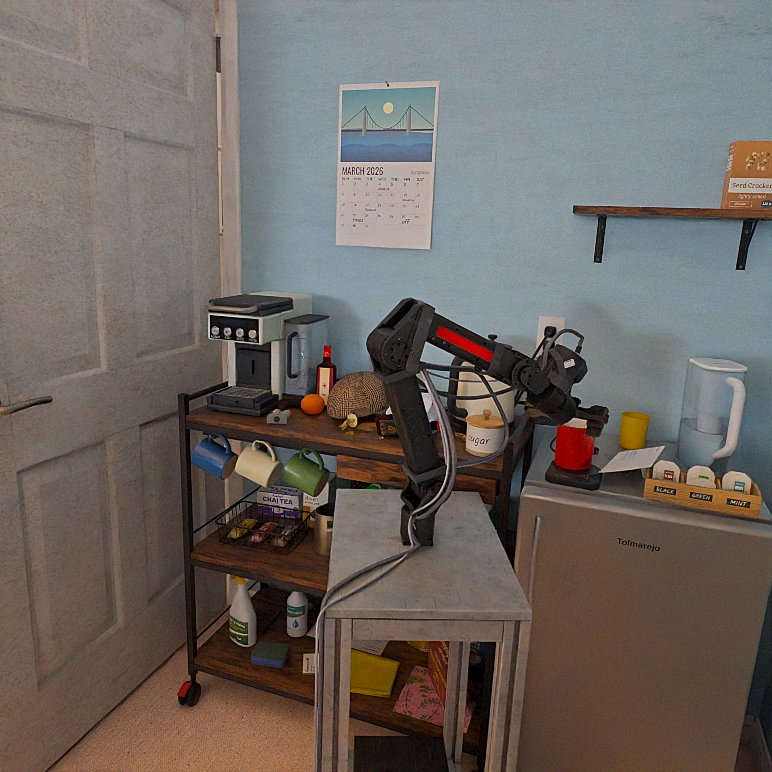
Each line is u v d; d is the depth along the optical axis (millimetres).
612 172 1599
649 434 1697
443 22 1663
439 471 1098
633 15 1515
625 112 1562
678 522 1210
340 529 1180
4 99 1271
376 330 1066
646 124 1552
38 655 1530
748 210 1387
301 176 1885
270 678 1747
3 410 1286
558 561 1306
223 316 1635
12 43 1274
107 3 1486
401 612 938
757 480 1630
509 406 1577
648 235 1600
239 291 2024
